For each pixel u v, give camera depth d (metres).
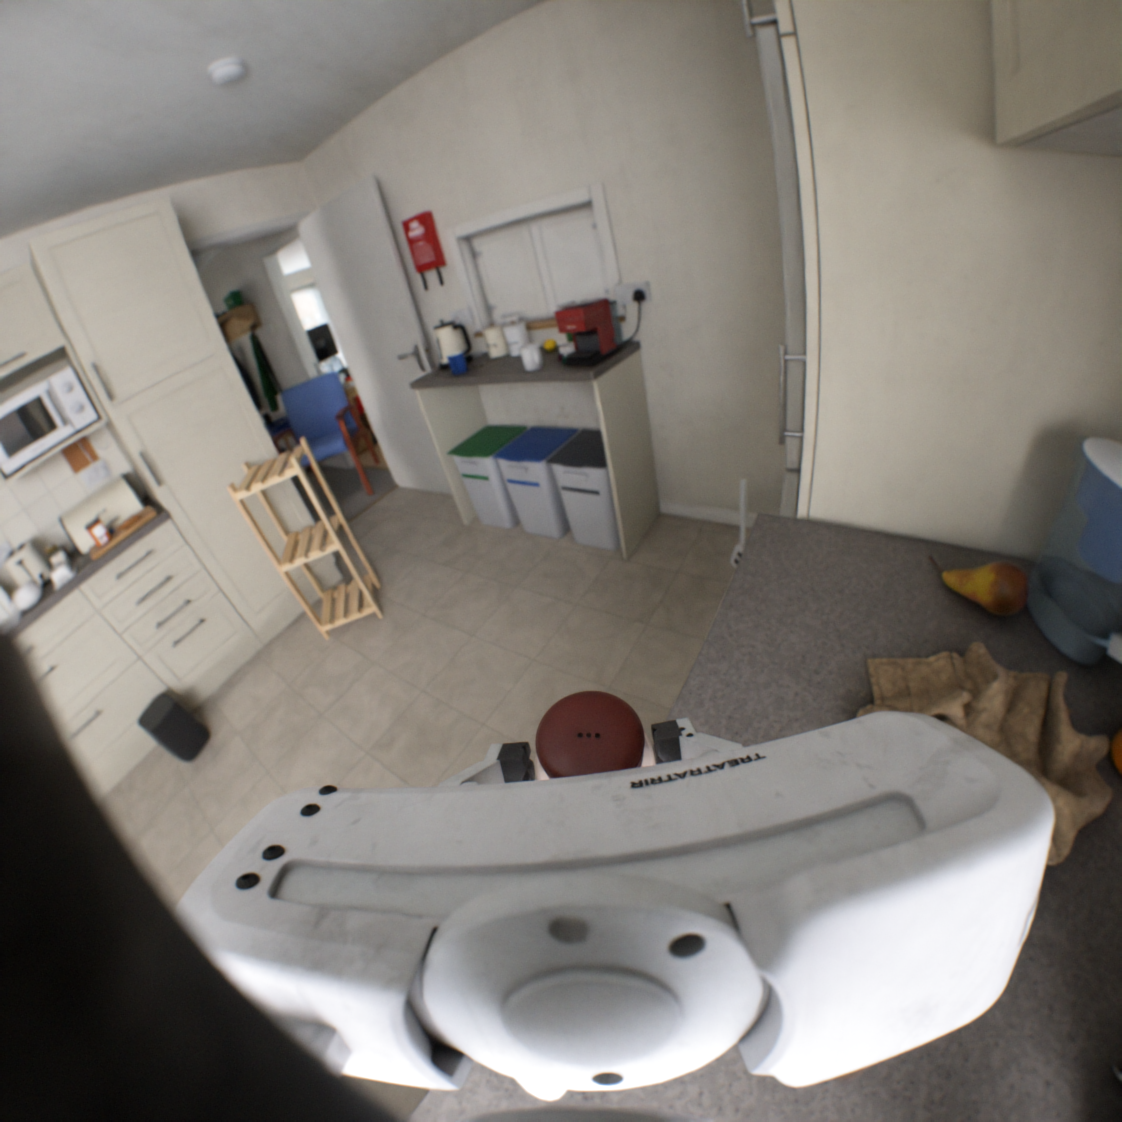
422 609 2.147
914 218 0.383
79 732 1.290
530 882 0.062
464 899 0.076
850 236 0.440
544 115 1.423
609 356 1.733
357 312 2.456
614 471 1.867
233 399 1.776
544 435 2.303
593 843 0.087
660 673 1.576
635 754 0.142
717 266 1.507
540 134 1.485
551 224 1.798
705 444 2.012
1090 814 0.217
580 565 2.170
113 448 1.722
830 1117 0.150
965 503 0.536
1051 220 0.287
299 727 1.668
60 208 1.145
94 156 0.975
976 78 0.248
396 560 2.549
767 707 0.454
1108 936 0.156
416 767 1.446
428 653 1.898
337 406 3.412
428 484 3.124
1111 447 0.300
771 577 0.610
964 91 0.264
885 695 0.415
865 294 0.472
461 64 1.395
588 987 0.053
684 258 1.554
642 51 1.106
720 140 1.206
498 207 1.793
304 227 2.237
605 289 1.874
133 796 1.430
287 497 2.102
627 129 1.328
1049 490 0.444
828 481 0.655
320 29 0.926
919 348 0.468
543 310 2.107
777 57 0.618
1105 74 0.097
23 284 1.047
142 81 0.761
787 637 0.521
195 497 1.711
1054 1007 0.142
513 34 1.230
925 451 0.537
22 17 0.335
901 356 0.489
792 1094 0.171
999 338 0.398
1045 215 0.289
